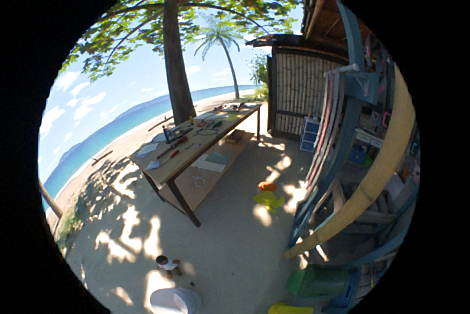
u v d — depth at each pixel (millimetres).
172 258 795
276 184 1483
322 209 1048
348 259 433
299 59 1392
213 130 1126
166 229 1068
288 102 2039
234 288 572
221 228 1091
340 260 481
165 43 1224
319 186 641
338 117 345
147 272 599
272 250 832
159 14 831
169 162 744
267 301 420
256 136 2734
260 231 1019
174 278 618
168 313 219
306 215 739
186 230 1075
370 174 164
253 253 840
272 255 791
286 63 1575
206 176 1448
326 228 345
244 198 1386
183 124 1438
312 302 258
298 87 1754
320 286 221
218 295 516
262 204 1285
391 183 715
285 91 1938
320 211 1036
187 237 1007
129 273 506
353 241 557
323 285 216
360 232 486
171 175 655
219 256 843
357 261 241
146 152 913
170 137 1126
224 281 634
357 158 1298
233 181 1639
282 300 392
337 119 357
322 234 361
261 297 466
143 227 1048
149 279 538
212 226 1115
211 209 1295
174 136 1131
